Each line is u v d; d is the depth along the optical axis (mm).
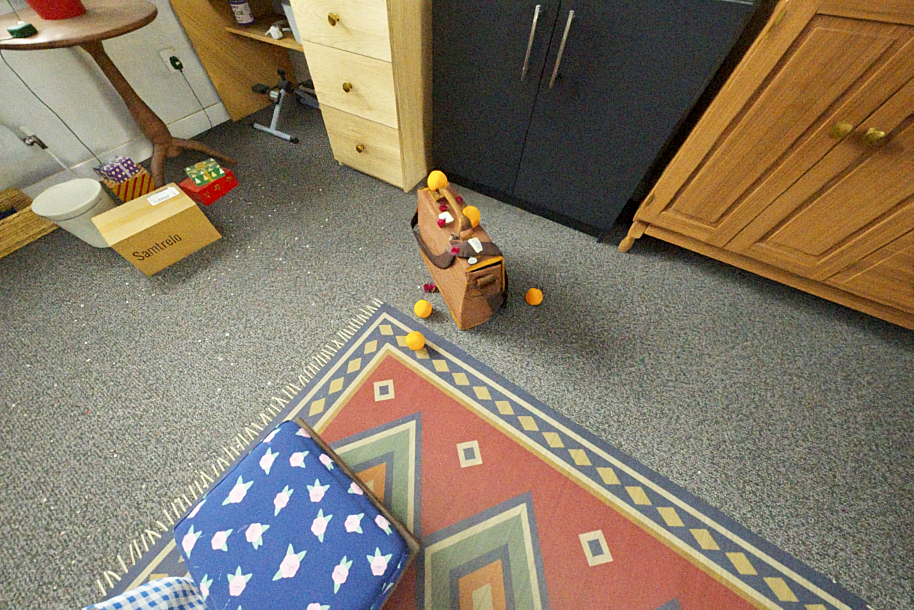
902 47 565
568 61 874
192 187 1347
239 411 875
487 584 661
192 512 543
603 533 710
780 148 740
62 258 1212
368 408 873
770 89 684
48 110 1284
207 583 484
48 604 650
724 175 834
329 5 983
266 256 1214
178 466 796
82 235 1172
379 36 964
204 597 484
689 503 742
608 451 808
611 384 915
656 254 1212
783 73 659
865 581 665
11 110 1209
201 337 1010
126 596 471
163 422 858
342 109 1267
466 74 1053
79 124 1373
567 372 937
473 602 645
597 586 659
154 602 489
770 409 872
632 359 960
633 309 1066
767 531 715
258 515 527
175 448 820
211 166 1360
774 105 697
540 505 741
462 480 771
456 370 937
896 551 694
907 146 637
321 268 1178
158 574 672
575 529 714
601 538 705
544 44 877
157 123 1288
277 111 1686
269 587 475
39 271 1174
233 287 1127
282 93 1668
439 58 1065
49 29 938
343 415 862
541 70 925
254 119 1850
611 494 753
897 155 652
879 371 935
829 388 906
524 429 839
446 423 849
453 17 955
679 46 737
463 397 890
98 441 831
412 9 974
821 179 737
